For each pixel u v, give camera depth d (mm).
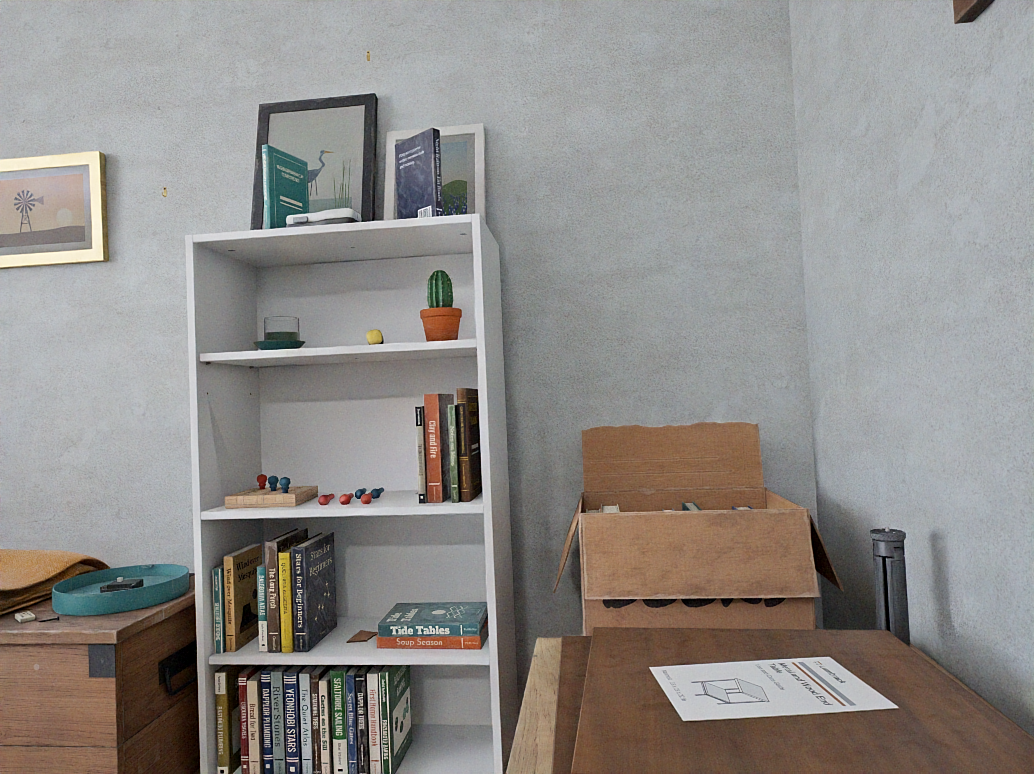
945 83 950
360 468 1679
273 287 1717
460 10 1717
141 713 1312
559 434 1662
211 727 1439
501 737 1356
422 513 1380
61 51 1840
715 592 1178
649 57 1660
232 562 1463
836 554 1472
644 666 828
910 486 1111
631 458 1548
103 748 1246
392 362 1677
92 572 1526
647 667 825
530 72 1693
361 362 1686
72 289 1819
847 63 1290
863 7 1208
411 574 1658
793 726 665
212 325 1513
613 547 1226
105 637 1238
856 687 743
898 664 802
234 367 1598
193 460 1438
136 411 1789
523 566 1664
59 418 1814
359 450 1681
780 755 613
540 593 1658
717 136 1637
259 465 1696
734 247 1626
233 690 1474
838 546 1457
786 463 1600
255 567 1558
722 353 1623
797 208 1612
